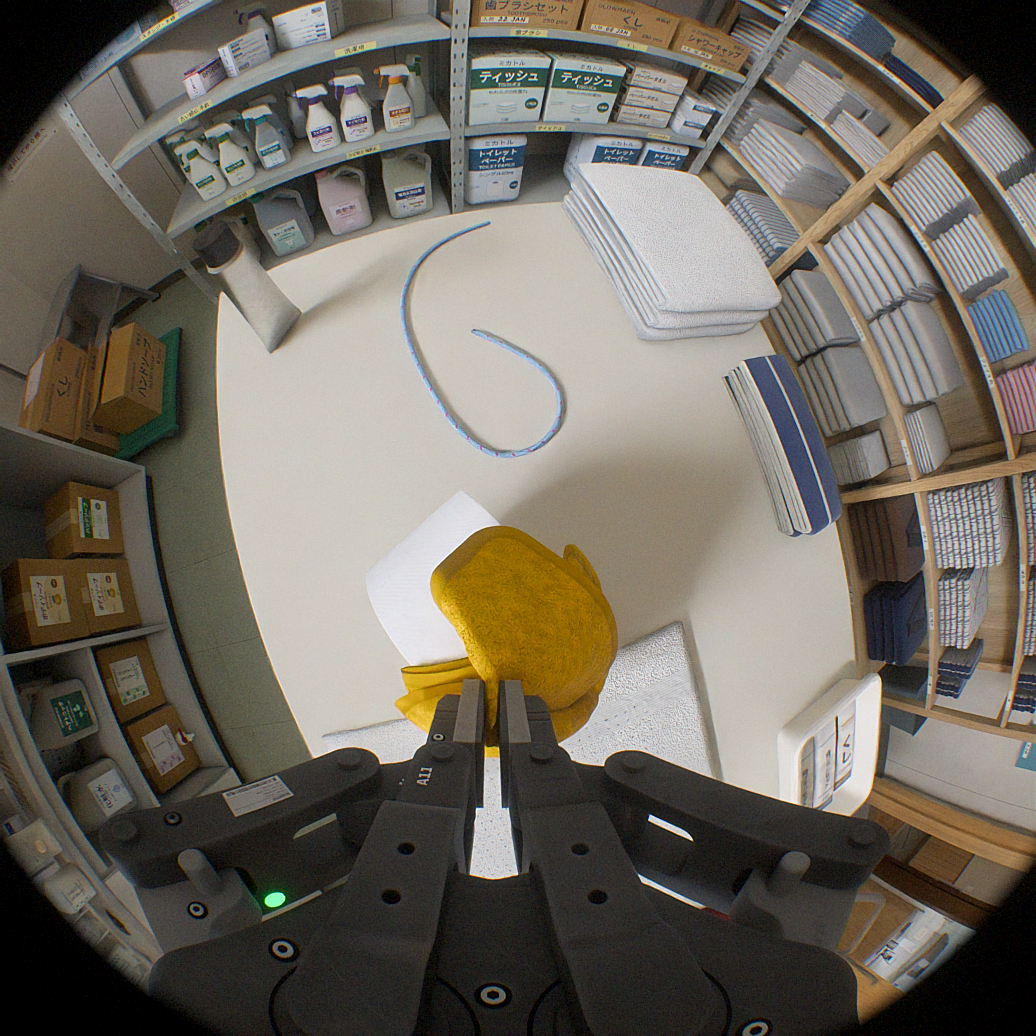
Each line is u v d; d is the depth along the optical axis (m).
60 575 0.487
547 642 0.129
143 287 0.917
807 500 0.294
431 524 0.199
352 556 0.284
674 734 0.292
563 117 0.746
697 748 0.293
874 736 0.280
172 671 0.803
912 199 0.395
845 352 1.019
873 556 1.040
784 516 0.323
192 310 1.035
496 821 0.263
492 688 0.099
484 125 0.728
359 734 0.259
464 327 0.319
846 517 1.142
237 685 0.924
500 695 0.096
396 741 0.263
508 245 0.337
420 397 0.306
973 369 0.598
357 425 0.297
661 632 0.302
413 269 0.316
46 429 0.469
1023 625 0.347
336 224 0.961
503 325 0.324
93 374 0.670
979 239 0.259
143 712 0.649
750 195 0.990
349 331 0.305
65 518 0.573
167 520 0.948
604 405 0.327
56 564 0.479
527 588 0.146
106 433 0.749
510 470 0.309
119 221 0.537
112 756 0.424
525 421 0.315
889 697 0.914
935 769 0.767
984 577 0.629
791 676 0.322
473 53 0.483
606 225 0.307
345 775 0.053
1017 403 0.345
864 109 0.352
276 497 0.280
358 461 0.294
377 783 0.055
